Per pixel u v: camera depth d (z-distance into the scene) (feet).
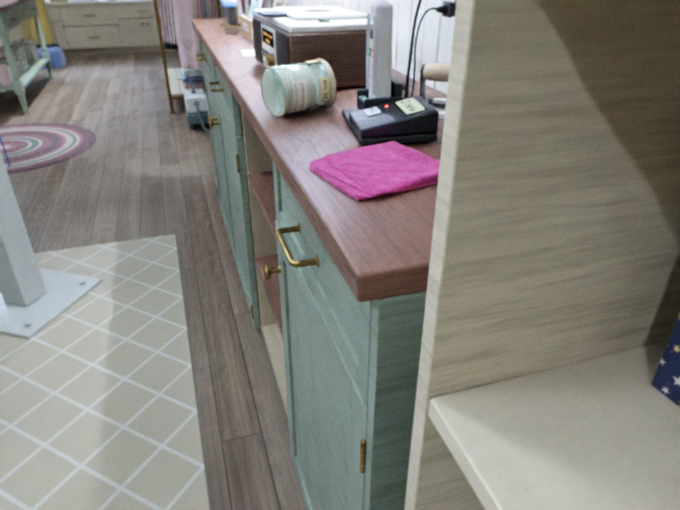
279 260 3.192
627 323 1.526
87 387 5.174
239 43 5.062
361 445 1.897
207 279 6.901
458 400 1.405
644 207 1.317
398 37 3.859
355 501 2.194
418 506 1.650
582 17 1.014
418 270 1.508
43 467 4.373
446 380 1.403
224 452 4.524
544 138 1.123
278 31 3.338
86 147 11.460
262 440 4.636
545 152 1.142
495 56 0.998
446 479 1.626
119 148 11.438
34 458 4.450
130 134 12.309
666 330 1.603
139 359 5.532
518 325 1.385
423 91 2.967
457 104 1.038
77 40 21.091
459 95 1.025
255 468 4.385
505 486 1.179
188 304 6.412
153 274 6.982
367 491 1.977
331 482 2.753
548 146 1.137
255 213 4.833
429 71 2.851
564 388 1.445
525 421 1.343
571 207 1.242
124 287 6.710
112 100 15.081
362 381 1.816
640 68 1.112
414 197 1.912
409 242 1.616
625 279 1.429
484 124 1.062
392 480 1.953
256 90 3.364
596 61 1.071
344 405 2.213
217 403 5.013
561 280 1.353
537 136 1.115
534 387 1.448
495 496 1.158
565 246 1.298
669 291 1.514
